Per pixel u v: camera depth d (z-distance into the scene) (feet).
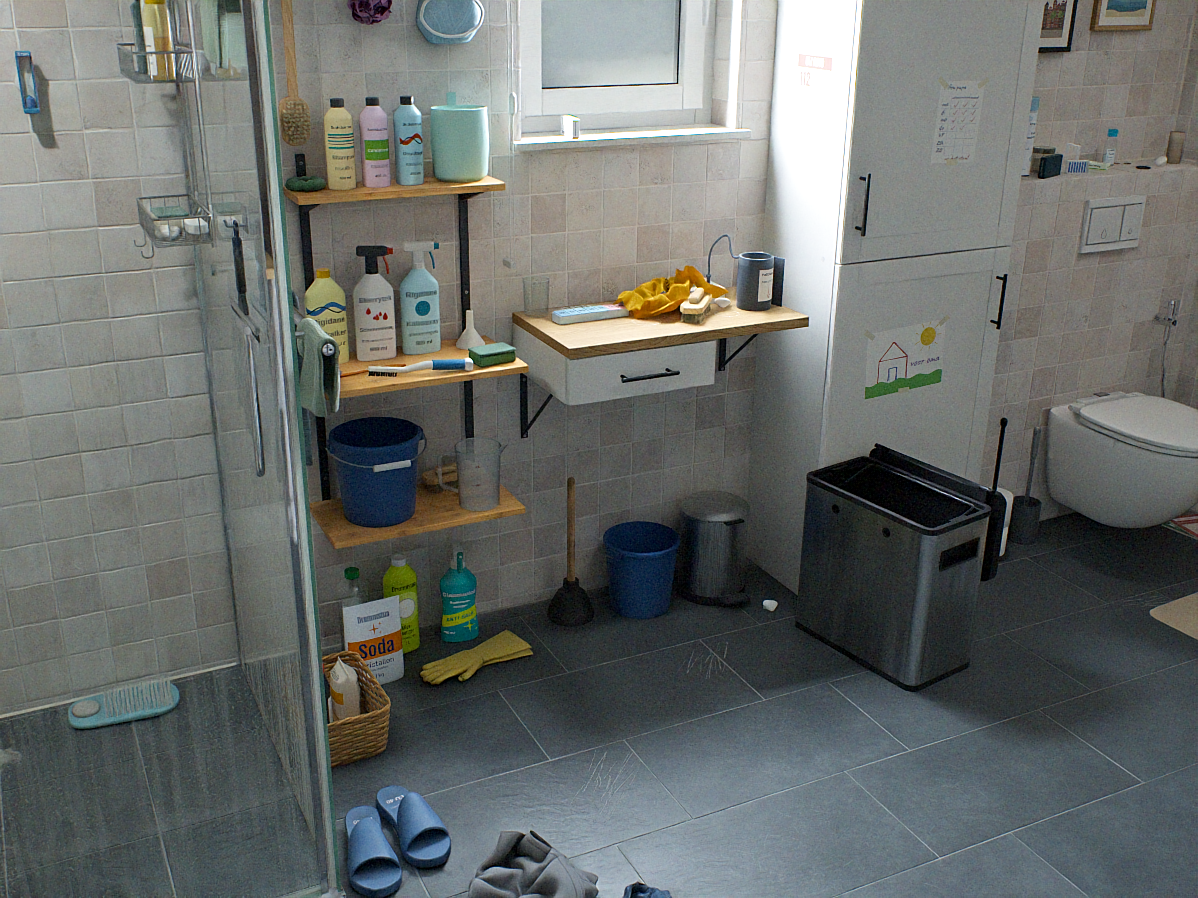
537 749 9.678
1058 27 12.268
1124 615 11.763
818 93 10.539
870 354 11.156
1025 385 12.928
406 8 9.481
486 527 11.379
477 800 9.084
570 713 10.142
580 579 12.053
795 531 11.917
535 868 8.059
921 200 10.817
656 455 11.951
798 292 11.258
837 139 10.406
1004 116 10.907
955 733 9.937
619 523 12.033
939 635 10.439
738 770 9.453
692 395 11.898
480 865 8.160
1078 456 12.817
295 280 9.817
